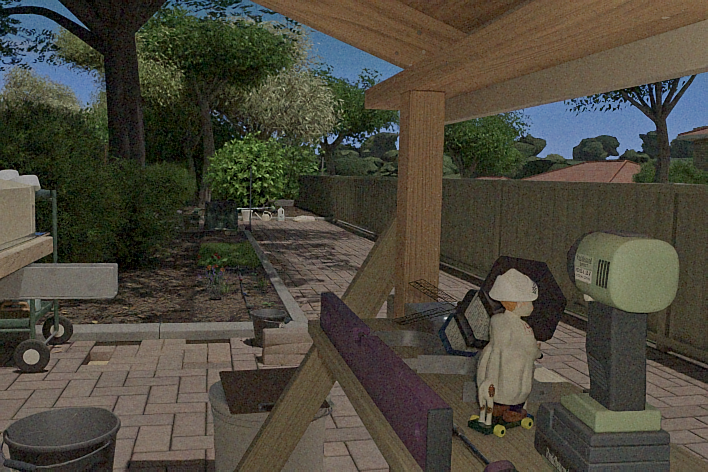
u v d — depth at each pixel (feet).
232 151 47.289
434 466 1.941
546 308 2.483
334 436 7.481
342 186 40.748
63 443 5.744
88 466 5.131
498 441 2.219
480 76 3.461
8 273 2.302
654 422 1.800
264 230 34.766
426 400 2.009
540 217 16.193
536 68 3.161
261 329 11.189
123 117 23.276
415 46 4.089
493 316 2.333
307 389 4.334
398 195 4.298
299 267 21.031
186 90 54.857
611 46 2.590
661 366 10.659
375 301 4.374
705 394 9.249
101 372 9.645
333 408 5.542
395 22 4.048
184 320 12.553
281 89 63.614
